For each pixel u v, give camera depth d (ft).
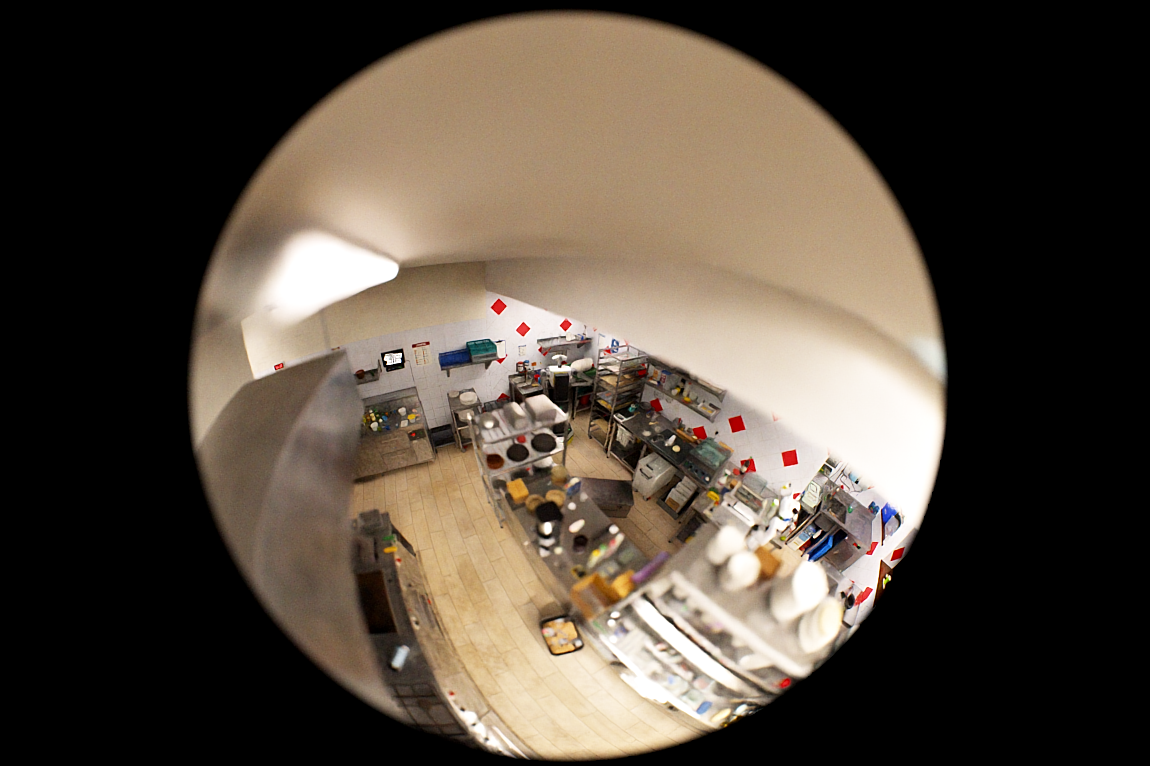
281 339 5.446
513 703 2.083
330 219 0.417
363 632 0.771
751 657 1.125
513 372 14.013
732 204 0.444
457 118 0.183
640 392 12.337
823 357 1.529
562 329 14.575
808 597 1.112
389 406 9.614
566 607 4.737
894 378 0.709
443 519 8.274
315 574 0.752
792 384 1.920
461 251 3.298
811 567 1.505
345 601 0.898
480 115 0.189
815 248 0.424
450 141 0.254
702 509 6.545
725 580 2.137
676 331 3.219
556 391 11.606
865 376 1.074
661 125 0.201
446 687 1.511
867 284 0.348
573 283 5.019
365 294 7.693
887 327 0.567
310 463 1.516
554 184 0.576
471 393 11.739
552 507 5.467
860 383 1.140
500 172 0.461
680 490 9.428
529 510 6.443
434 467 10.786
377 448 8.624
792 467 6.088
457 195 0.612
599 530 5.977
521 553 7.509
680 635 2.760
